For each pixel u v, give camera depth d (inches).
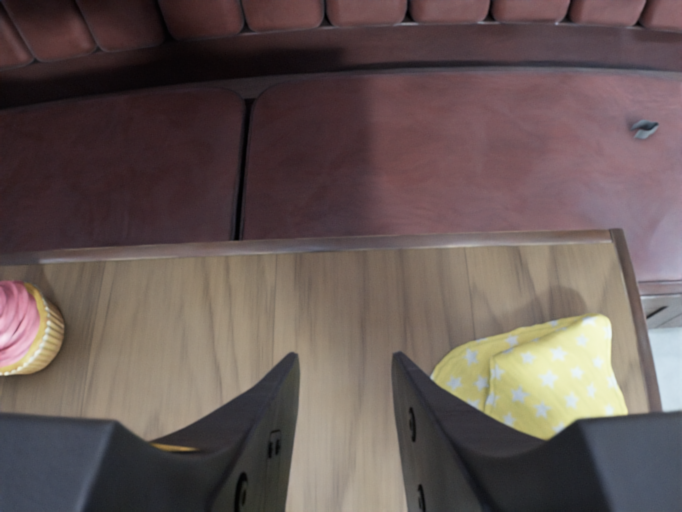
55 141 30.40
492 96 29.00
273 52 31.92
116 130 30.17
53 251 13.83
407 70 33.36
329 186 27.22
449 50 31.68
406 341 12.02
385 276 12.73
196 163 28.68
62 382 12.24
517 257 12.65
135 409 11.84
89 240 27.03
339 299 12.58
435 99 29.14
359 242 13.16
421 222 25.88
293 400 5.33
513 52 31.59
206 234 26.78
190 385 11.99
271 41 31.01
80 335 12.73
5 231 27.88
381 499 10.64
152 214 27.41
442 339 11.97
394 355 5.65
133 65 32.43
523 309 12.10
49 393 12.15
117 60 31.87
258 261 13.17
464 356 11.66
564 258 12.54
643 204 25.30
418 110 28.85
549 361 10.91
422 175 27.01
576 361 10.92
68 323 12.89
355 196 26.82
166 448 2.66
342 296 12.61
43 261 13.73
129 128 30.11
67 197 28.36
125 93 34.74
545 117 27.98
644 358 11.33
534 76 29.60
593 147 26.92
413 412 4.33
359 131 28.52
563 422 10.59
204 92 31.00
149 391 12.00
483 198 26.20
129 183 28.39
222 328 12.51
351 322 12.32
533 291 12.26
